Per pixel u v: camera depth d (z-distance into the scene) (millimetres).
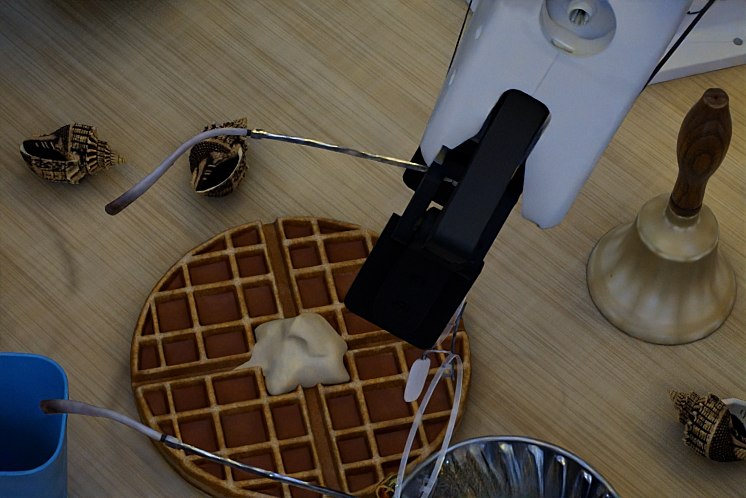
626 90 526
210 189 1048
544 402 1009
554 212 554
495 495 903
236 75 1126
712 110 926
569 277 1056
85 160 1055
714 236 1011
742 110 1133
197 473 955
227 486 951
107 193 1072
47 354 1009
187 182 1079
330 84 1126
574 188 548
